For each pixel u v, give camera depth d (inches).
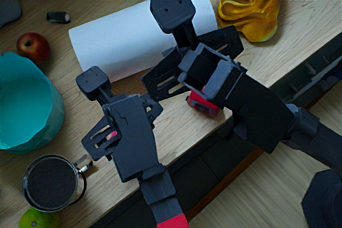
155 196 22.61
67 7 36.59
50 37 36.05
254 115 18.47
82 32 30.72
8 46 36.00
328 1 35.93
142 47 30.83
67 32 36.09
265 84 34.56
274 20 34.21
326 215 36.84
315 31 35.39
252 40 34.71
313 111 40.24
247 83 17.84
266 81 34.61
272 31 34.43
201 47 19.39
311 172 39.04
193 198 66.75
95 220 32.80
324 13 35.71
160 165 22.61
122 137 22.37
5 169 33.77
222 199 38.78
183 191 67.03
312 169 39.09
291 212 38.34
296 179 38.95
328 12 35.72
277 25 35.62
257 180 39.04
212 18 30.99
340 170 21.43
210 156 68.07
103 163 33.62
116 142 27.45
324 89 68.02
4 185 33.50
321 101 40.42
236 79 17.76
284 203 38.53
